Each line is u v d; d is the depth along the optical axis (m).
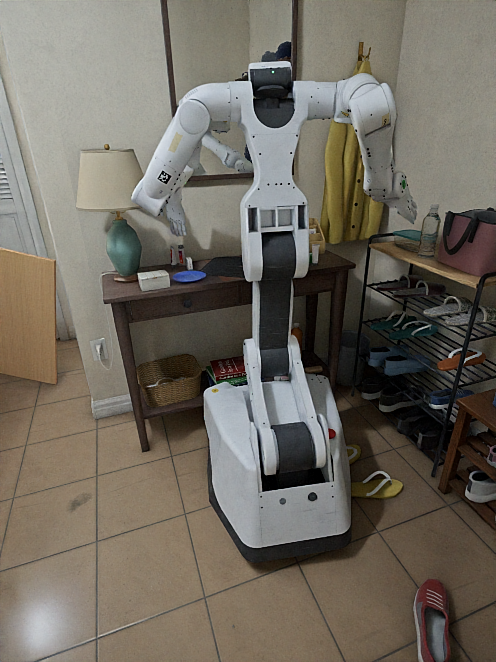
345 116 1.105
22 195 2.438
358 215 2.050
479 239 1.328
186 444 1.880
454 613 1.191
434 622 1.145
